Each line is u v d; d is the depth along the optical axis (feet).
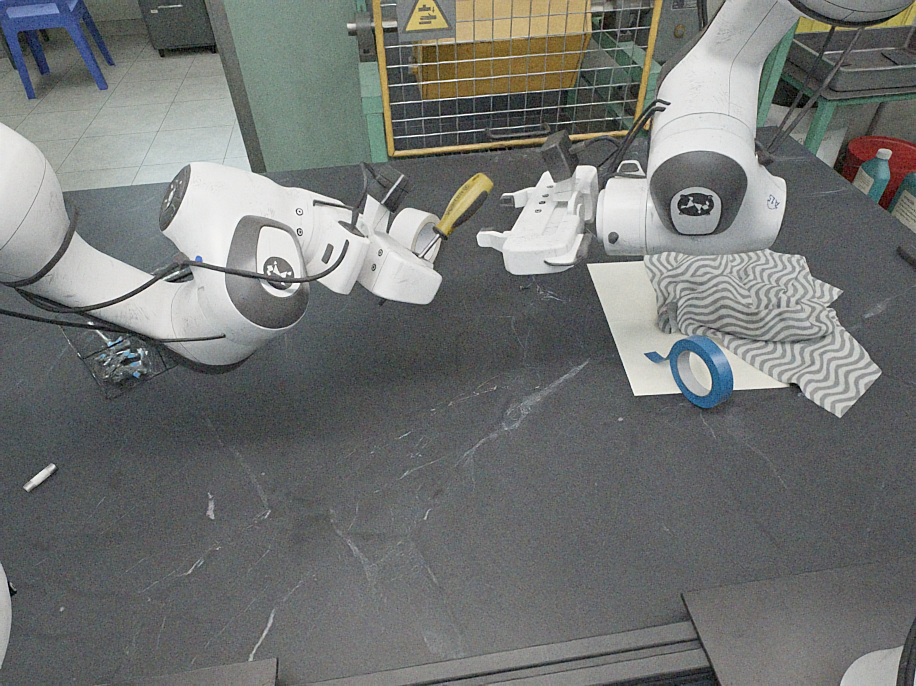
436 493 2.328
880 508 2.227
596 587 2.042
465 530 2.210
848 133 7.938
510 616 1.980
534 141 4.814
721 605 1.837
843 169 7.849
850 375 2.706
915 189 6.639
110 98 11.889
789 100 6.740
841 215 3.666
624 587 2.040
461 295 3.208
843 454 2.405
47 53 14.039
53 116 11.314
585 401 2.645
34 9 11.569
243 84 6.478
